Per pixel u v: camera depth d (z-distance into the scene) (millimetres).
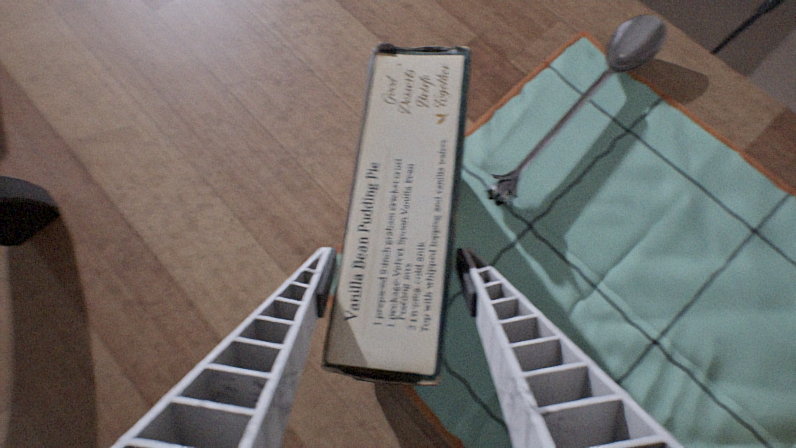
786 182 231
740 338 209
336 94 254
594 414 78
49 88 260
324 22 268
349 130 247
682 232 224
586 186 232
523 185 233
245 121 250
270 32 267
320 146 244
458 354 210
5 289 226
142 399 209
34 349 217
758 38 1415
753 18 1050
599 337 210
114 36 270
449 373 208
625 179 233
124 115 254
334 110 251
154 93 257
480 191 233
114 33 270
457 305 217
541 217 228
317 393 207
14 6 278
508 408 89
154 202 238
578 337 210
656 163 235
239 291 222
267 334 106
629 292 216
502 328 100
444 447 199
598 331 211
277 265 226
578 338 210
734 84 248
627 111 244
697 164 234
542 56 257
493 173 235
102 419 207
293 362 96
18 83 262
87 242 232
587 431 79
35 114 255
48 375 213
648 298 215
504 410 92
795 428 197
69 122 253
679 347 208
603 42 259
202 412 77
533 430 73
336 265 149
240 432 76
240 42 266
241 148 245
